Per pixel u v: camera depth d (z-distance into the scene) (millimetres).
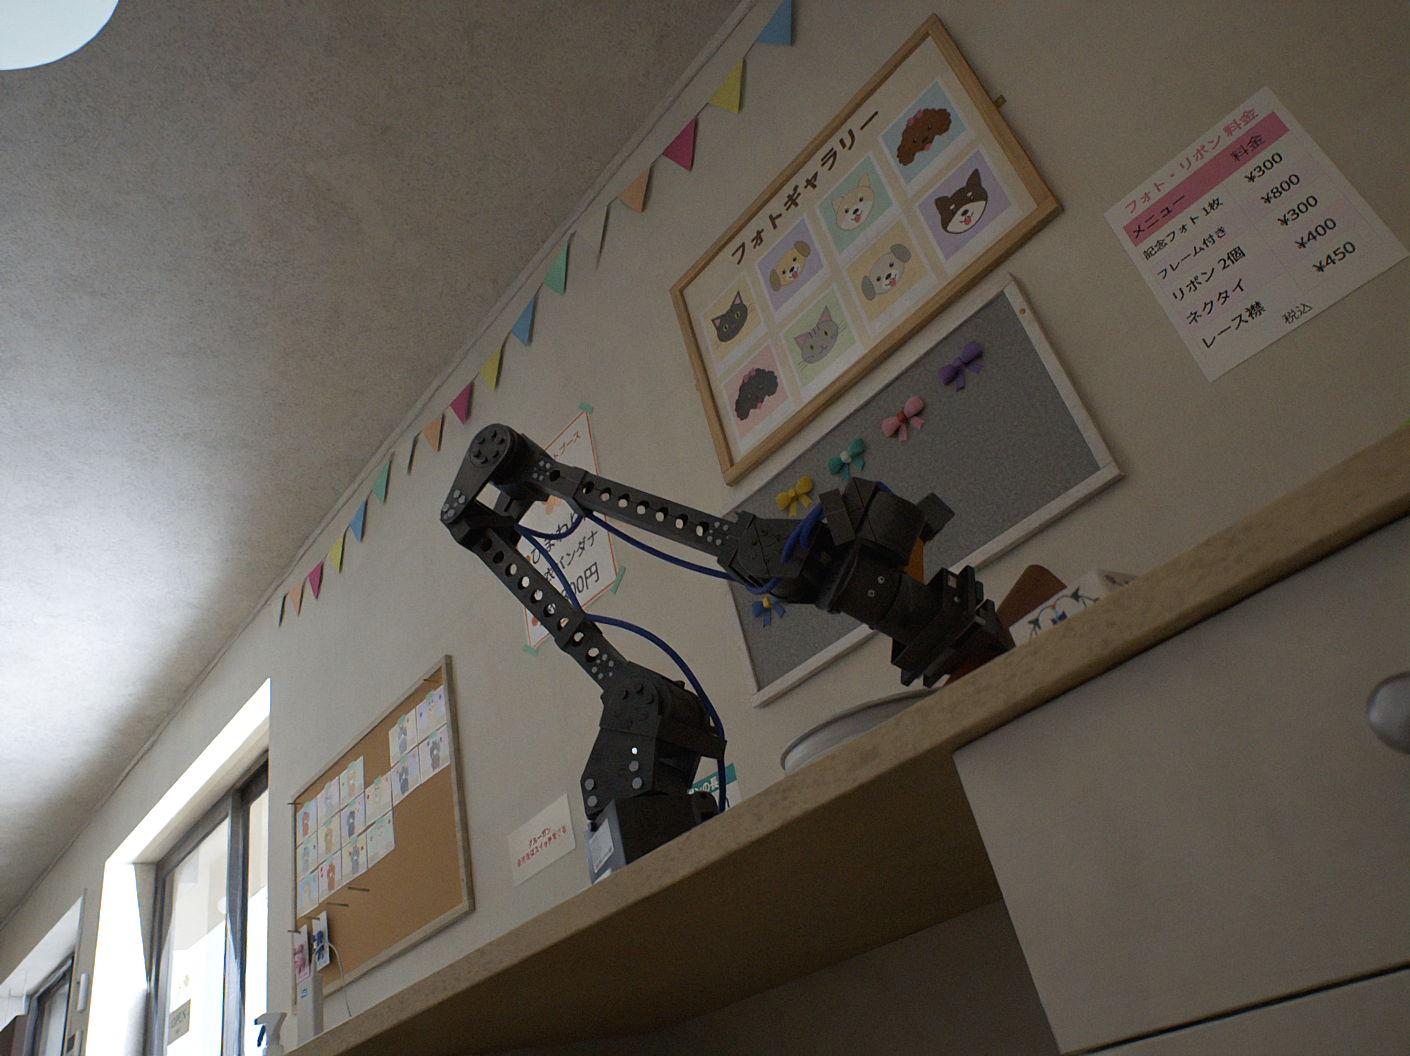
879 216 1490
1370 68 1009
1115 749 508
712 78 1928
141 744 3884
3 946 5115
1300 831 437
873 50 1593
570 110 2011
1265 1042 429
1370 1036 402
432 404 2568
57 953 4670
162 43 1733
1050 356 1204
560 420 2067
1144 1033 468
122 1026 3721
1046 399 1202
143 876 4044
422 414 2601
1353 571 444
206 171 1951
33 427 2408
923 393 1349
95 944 3830
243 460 2665
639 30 1899
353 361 2454
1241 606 477
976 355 1284
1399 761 416
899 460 1354
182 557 2957
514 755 1917
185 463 2626
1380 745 422
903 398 1373
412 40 1823
